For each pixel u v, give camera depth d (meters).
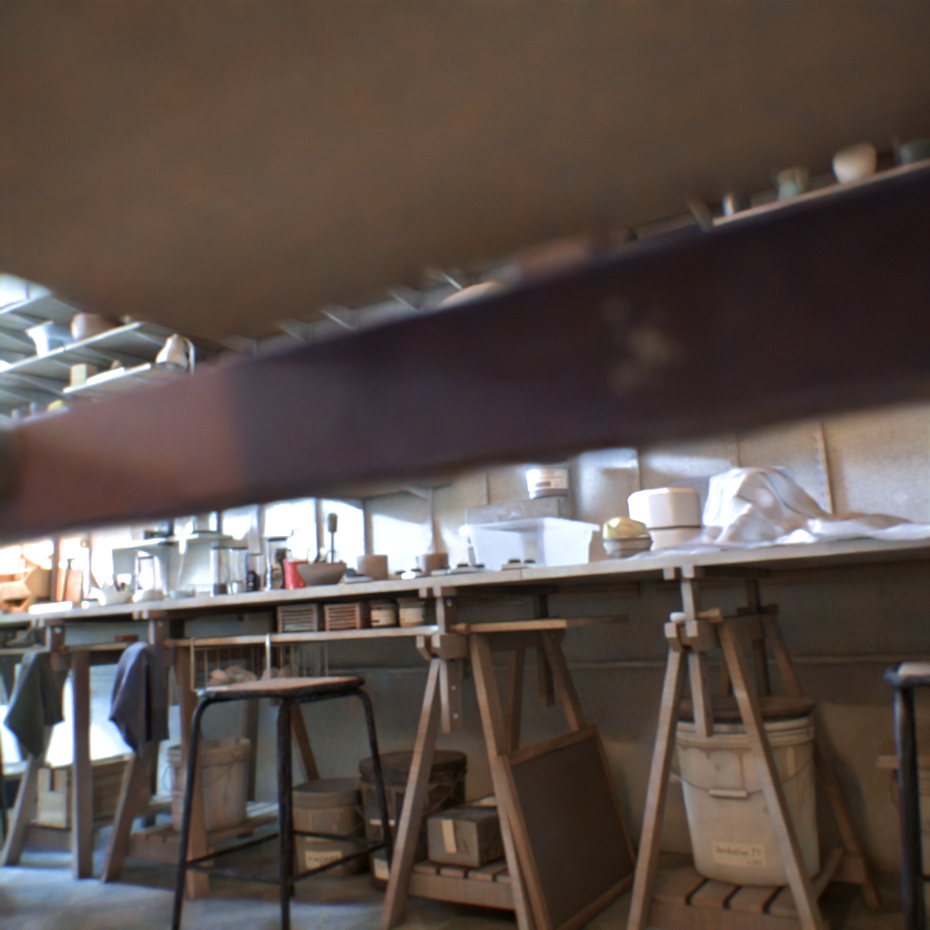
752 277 0.200
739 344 0.200
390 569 3.372
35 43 0.135
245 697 2.149
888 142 0.180
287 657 3.595
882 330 0.185
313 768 3.059
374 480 0.261
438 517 3.283
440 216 0.202
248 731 3.173
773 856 1.903
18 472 0.344
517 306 0.232
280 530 3.687
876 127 0.174
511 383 0.231
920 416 2.469
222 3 0.129
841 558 1.997
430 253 0.222
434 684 2.248
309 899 2.438
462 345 0.240
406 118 0.161
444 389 0.242
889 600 2.458
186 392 0.297
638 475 2.872
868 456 2.529
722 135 0.174
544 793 2.188
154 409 0.305
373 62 0.144
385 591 2.381
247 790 2.880
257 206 0.191
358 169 0.178
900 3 0.138
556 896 2.065
